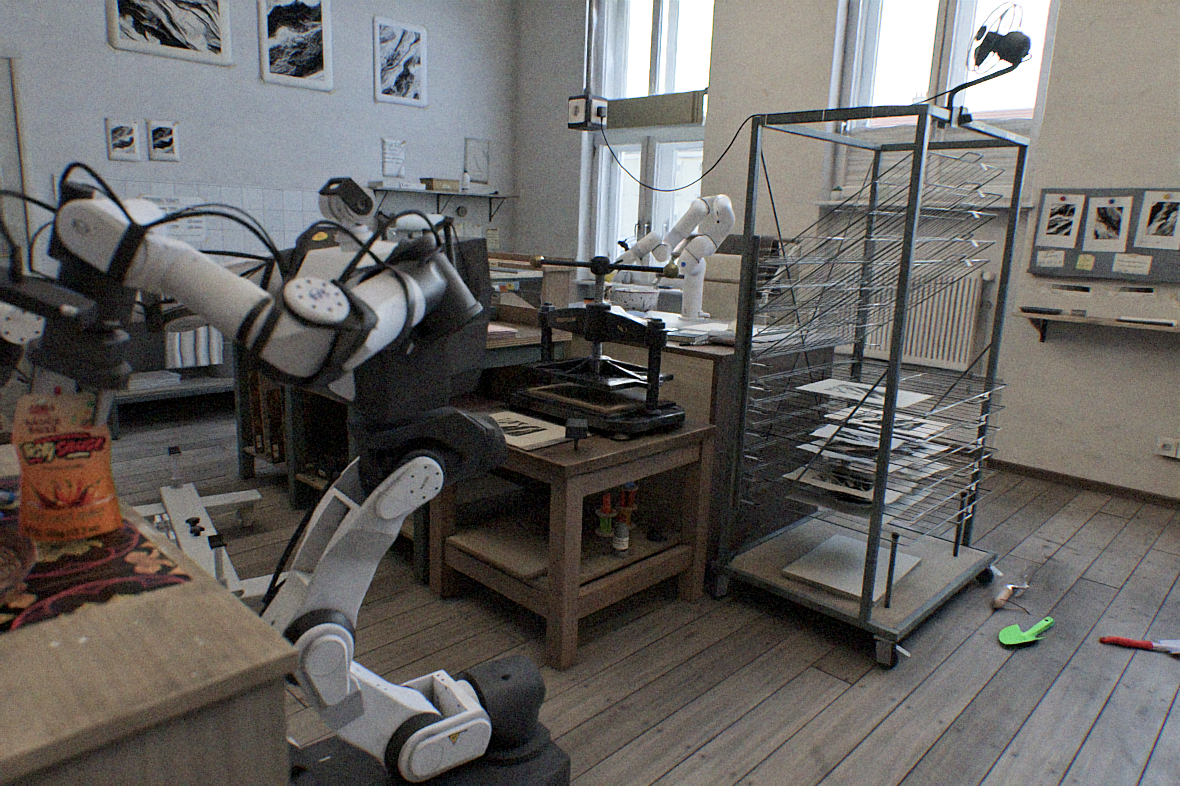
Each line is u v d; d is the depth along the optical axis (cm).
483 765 171.7
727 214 358.1
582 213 685.1
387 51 623.0
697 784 192.9
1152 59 393.1
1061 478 442.6
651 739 209.0
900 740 212.6
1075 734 218.2
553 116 690.2
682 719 218.0
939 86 476.2
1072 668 251.9
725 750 205.9
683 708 223.0
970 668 249.6
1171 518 395.3
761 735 212.6
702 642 259.0
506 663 177.4
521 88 714.4
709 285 551.7
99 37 485.1
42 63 467.0
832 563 287.0
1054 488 435.2
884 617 252.5
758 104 549.0
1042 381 445.0
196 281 94.5
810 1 513.7
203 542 273.7
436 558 279.6
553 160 696.7
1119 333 416.6
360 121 616.9
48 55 468.4
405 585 291.0
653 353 256.7
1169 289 399.4
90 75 485.0
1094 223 417.3
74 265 94.3
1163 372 405.3
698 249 364.2
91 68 484.8
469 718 162.4
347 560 143.2
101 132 494.2
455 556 273.2
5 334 124.4
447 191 653.7
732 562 289.8
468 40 675.0
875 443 264.2
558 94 682.8
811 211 530.8
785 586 271.9
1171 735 219.3
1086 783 198.5
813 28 514.5
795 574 276.6
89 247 91.7
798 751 206.5
